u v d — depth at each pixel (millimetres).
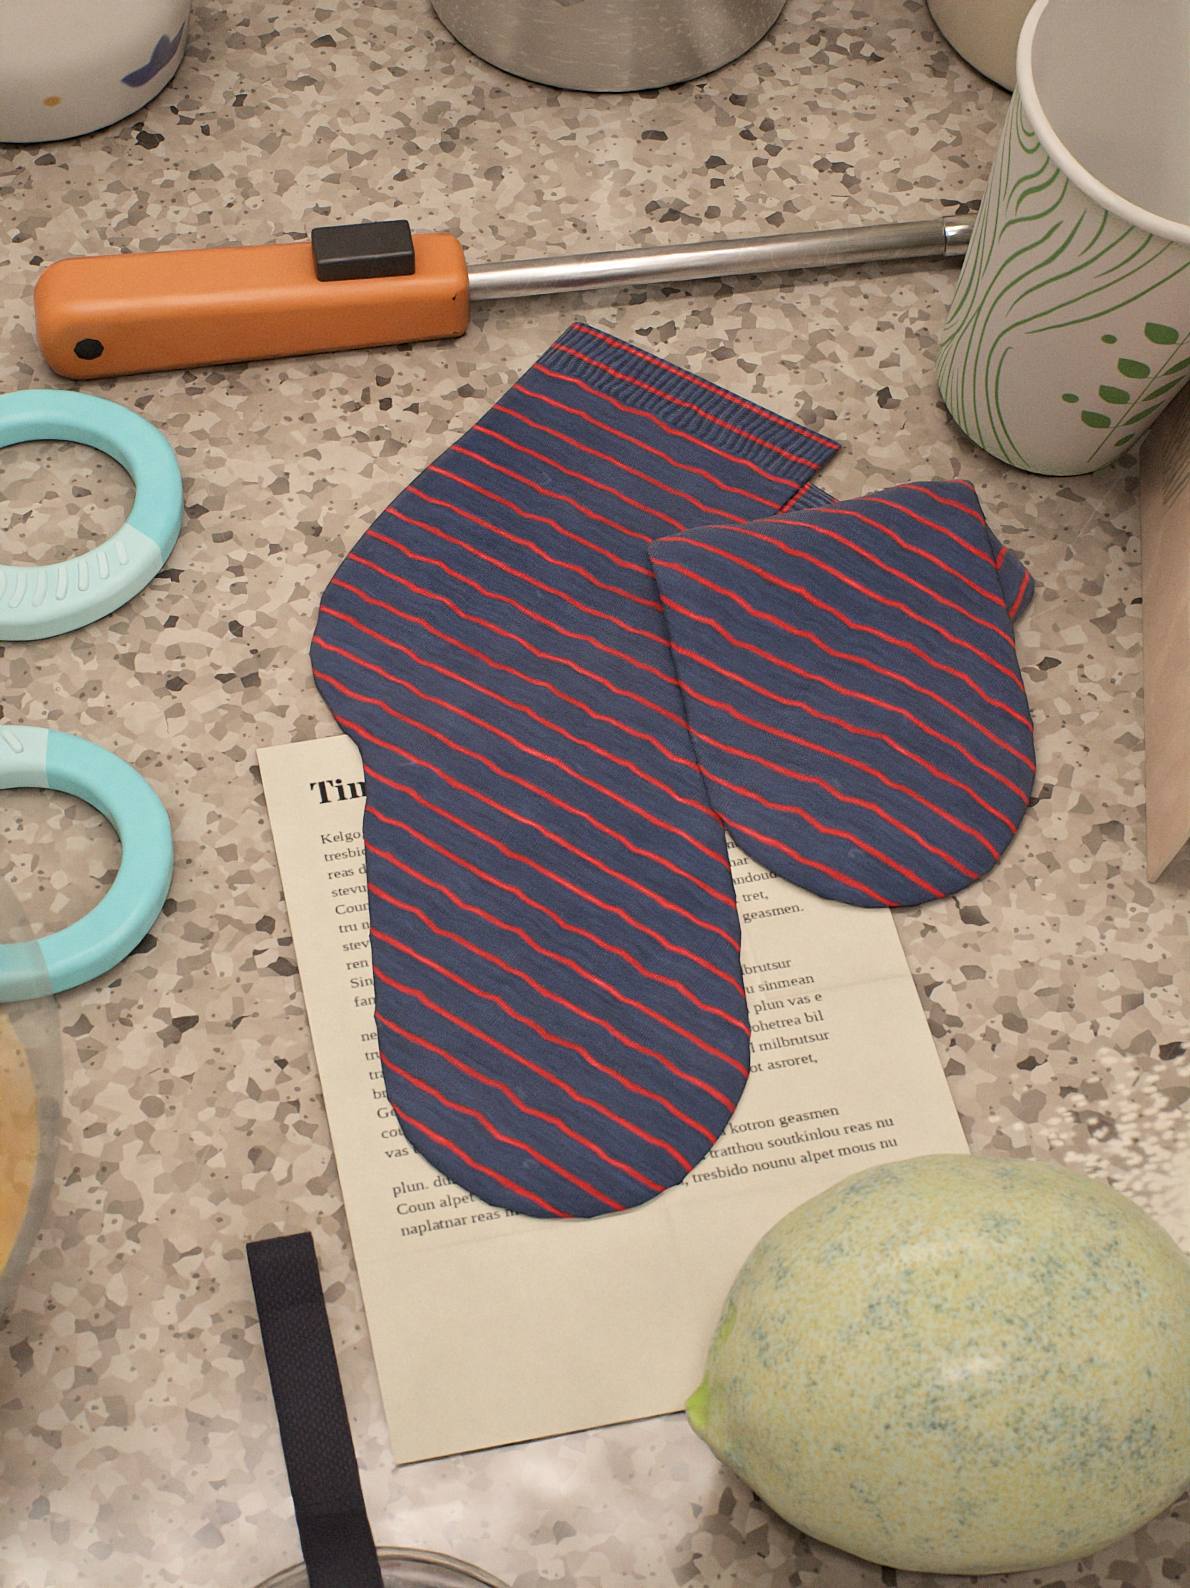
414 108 875
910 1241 583
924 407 807
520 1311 653
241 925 711
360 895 715
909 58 888
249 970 704
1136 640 762
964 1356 572
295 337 809
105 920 700
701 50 874
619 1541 624
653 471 791
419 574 770
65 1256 661
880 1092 685
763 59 887
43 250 840
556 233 845
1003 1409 571
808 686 741
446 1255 660
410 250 800
